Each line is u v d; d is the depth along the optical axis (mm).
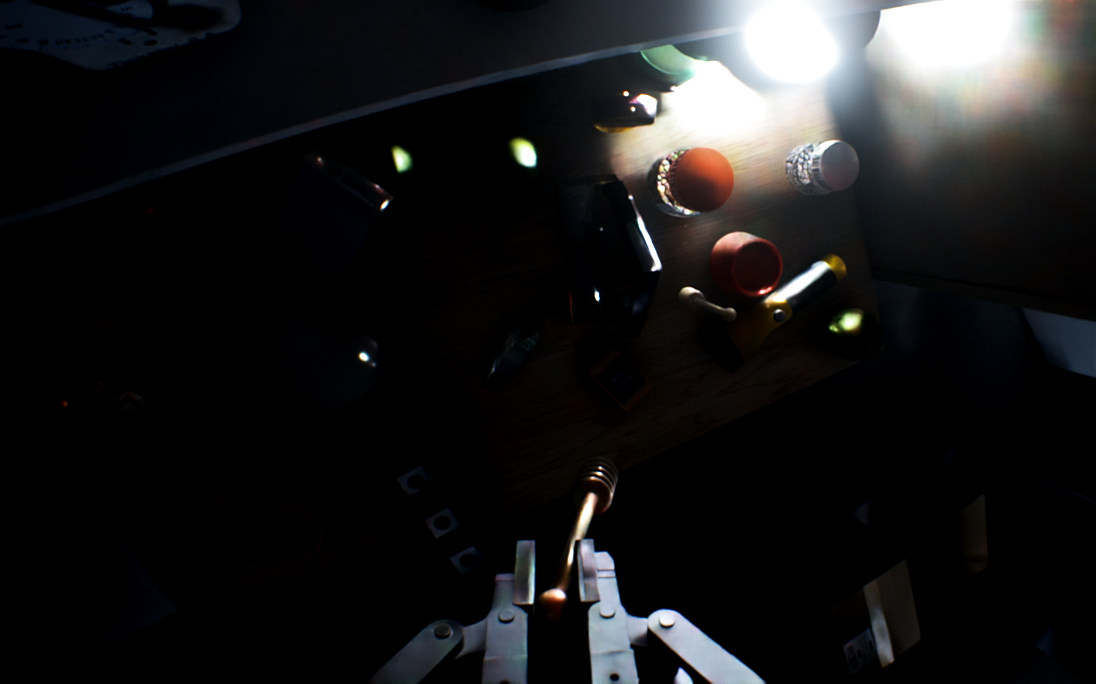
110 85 191
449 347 503
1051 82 423
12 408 358
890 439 1940
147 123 199
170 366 407
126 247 383
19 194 182
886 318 1859
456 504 376
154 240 392
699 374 608
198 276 386
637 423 587
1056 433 2362
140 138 199
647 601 1625
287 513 418
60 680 388
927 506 1724
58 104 184
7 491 345
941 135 553
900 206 648
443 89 254
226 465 433
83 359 334
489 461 529
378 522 375
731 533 1723
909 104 578
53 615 354
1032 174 471
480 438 524
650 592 1636
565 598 180
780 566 1638
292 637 1235
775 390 650
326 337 405
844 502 1894
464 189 492
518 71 266
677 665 152
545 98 509
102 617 378
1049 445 2353
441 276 493
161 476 410
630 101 476
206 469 426
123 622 392
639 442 590
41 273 358
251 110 216
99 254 375
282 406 449
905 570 1524
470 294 505
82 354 331
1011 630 2478
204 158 217
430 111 471
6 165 179
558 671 1547
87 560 367
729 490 1699
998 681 1052
